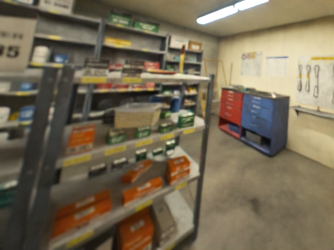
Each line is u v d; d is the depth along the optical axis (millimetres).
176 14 2814
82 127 743
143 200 860
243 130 2696
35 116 580
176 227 1058
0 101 1861
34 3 1894
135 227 893
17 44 624
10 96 1912
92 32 2458
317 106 2195
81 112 2228
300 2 2010
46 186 599
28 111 1810
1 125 1659
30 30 649
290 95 2646
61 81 628
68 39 2016
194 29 3807
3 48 597
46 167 597
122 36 2745
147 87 2731
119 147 767
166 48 2942
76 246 685
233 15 2654
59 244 628
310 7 2133
